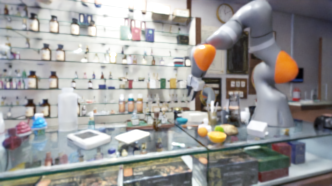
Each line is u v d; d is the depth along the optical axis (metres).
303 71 2.691
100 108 1.808
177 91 2.082
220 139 0.587
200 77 0.889
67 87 1.706
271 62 0.871
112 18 1.827
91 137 0.612
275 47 0.854
